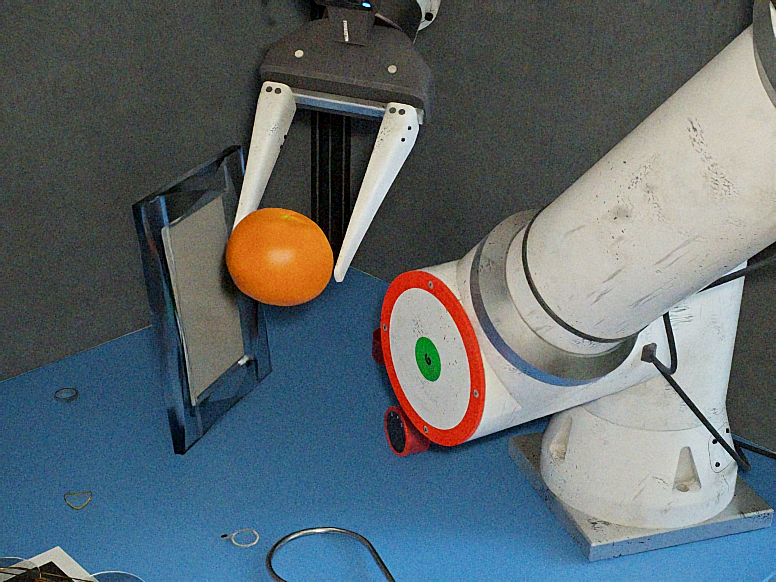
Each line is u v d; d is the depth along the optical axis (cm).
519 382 79.3
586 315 73.2
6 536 93.7
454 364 81.4
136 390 113.1
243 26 120.9
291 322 125.6
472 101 118.7
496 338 77.6
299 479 101.2
